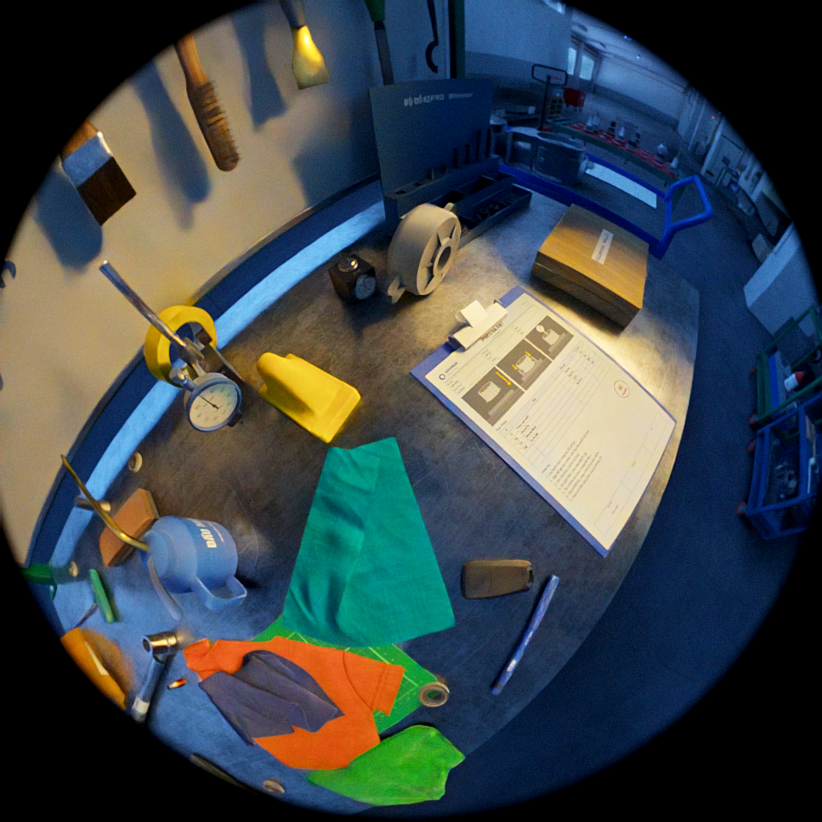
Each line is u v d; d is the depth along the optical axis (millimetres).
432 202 453
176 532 208
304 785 118
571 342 357
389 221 451
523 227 482
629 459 283
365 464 302
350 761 140
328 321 402
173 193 224
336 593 242
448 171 443
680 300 394
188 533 213
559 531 264
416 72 316
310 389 316
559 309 388
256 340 399
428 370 353
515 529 270
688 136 7576
